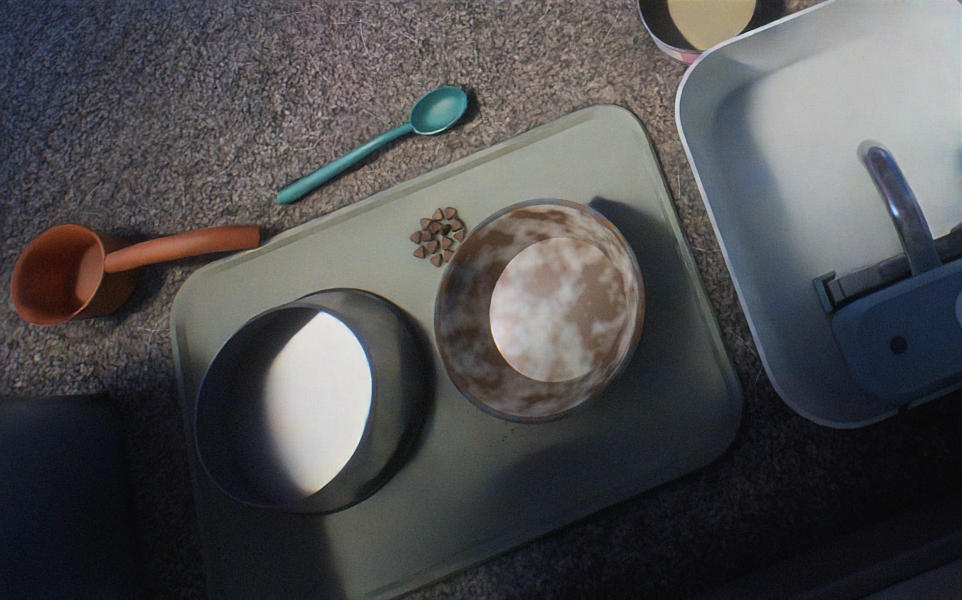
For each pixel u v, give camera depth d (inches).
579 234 21.29
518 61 23.74
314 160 23.50
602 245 21.06
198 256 22.98
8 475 21.18
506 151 22.73
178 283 22.80
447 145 23.18
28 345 22.73
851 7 20.37
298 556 20.11
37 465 21.18
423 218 22.30
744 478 19.62
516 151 22.76
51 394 22.22
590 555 19.48
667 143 22.46
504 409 19.10
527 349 20.77
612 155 22.41
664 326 20.83
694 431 19.97
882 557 16.15
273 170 23.54
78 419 21.41
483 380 19.83
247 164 23.70
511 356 20.76
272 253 22.64
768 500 19.42
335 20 24.86
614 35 23.66
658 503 19.67
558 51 23.70
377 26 24.63
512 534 19.65
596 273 21.18
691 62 22.71
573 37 23.78
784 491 19.44
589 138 22.64
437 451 20.51
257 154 23.76
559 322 20.89
